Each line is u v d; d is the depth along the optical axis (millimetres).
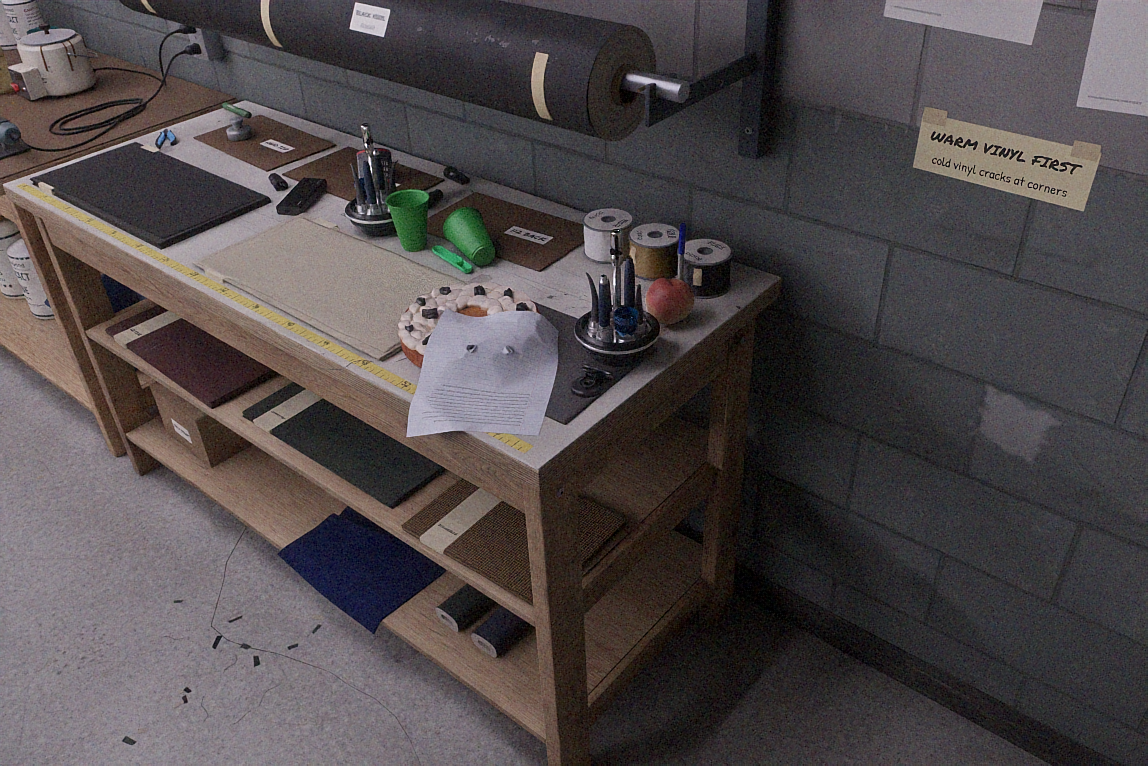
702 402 2124
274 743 2072
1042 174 1428
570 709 1819
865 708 2083
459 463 1590
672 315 1643
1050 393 1584
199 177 2241
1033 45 1355
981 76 1420
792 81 1620
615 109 1483
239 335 1912
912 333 1699
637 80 1433
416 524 1860
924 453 1803
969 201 1520
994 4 1361
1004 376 1623
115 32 3056
